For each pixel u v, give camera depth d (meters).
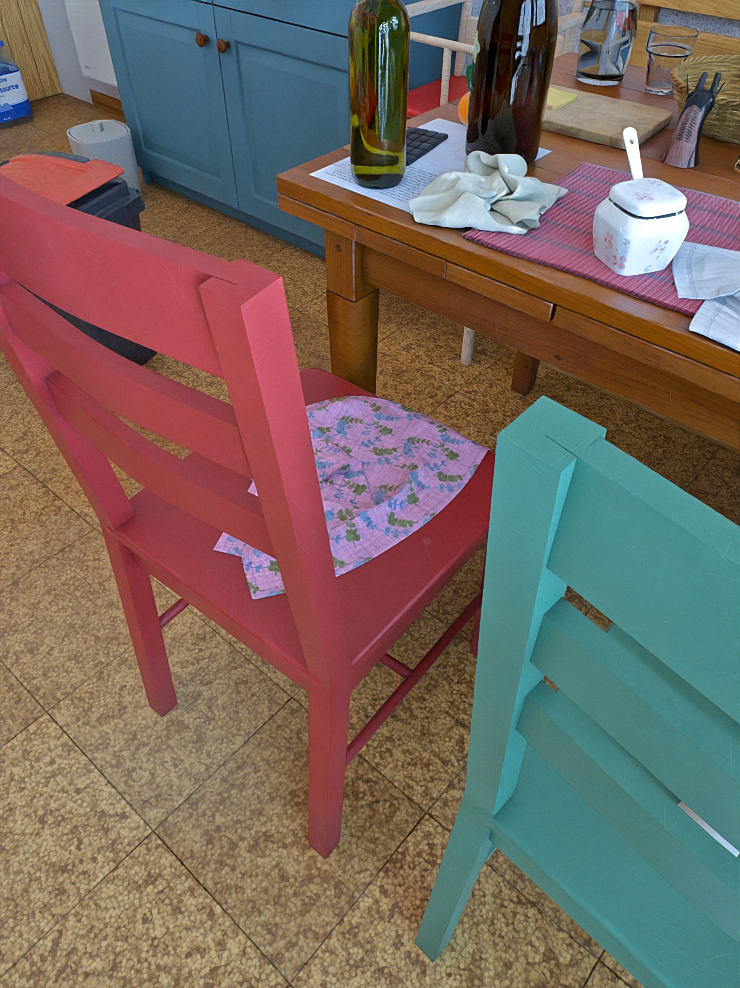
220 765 1.184
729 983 0.591
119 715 1.244
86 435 0.752
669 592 0.302
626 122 1.100
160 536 0.928
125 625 1.373
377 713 1.024
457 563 0.914
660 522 0.288
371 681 1.291
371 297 1.133
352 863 1.079
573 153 1.056
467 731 1.225
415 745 1.207
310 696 0.821
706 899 0.438
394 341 2.038
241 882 1.060
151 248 0.438
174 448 1.723
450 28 1.953
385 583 0.876
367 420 1.088
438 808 1.135
